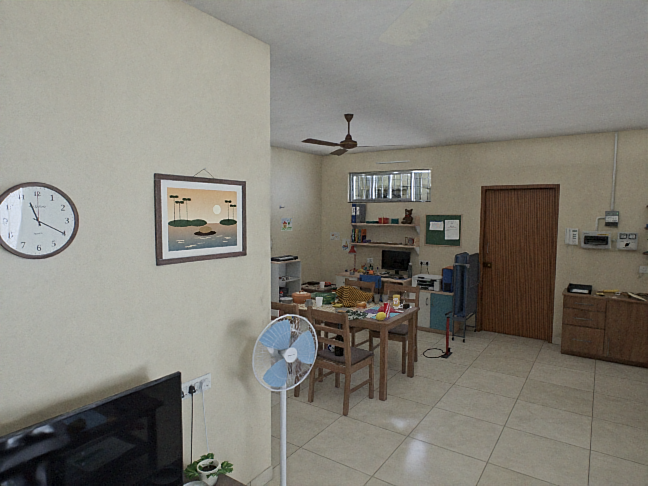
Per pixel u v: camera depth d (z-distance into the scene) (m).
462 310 5.911
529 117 4.364
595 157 5.210
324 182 7.507
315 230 7.460
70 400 1.655
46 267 1.561
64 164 1.595
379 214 6.931
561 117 4.353
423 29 1.507
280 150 6.557
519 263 5.842
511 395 4.002
